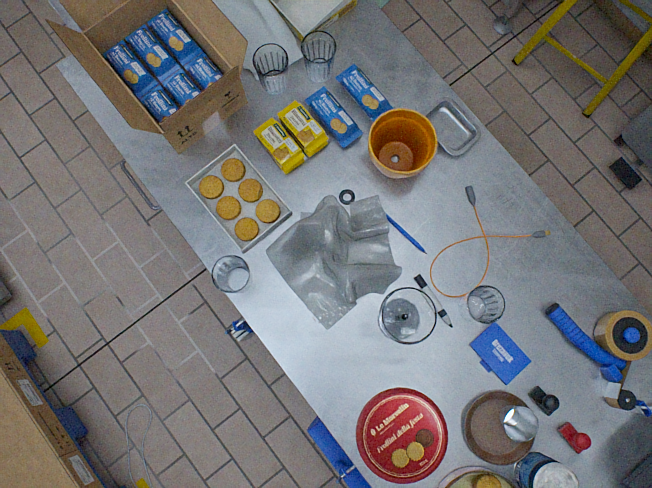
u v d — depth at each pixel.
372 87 1.241
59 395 1.999
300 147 1.256
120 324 2.047
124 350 2.029
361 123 1.283
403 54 1.316
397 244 1.231
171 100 1.243
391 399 1.153
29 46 2.252
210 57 1.280
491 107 2.209
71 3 1.126
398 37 1.324
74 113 2.199
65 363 2.020
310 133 1.226
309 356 1.186
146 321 2.049
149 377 2.012
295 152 1.218
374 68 1.309
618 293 1.213
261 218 1.222
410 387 1.175
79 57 1.083
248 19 1.322
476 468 1.120
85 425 1.980
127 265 2.087
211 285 2.075
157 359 2.024
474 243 1.232
